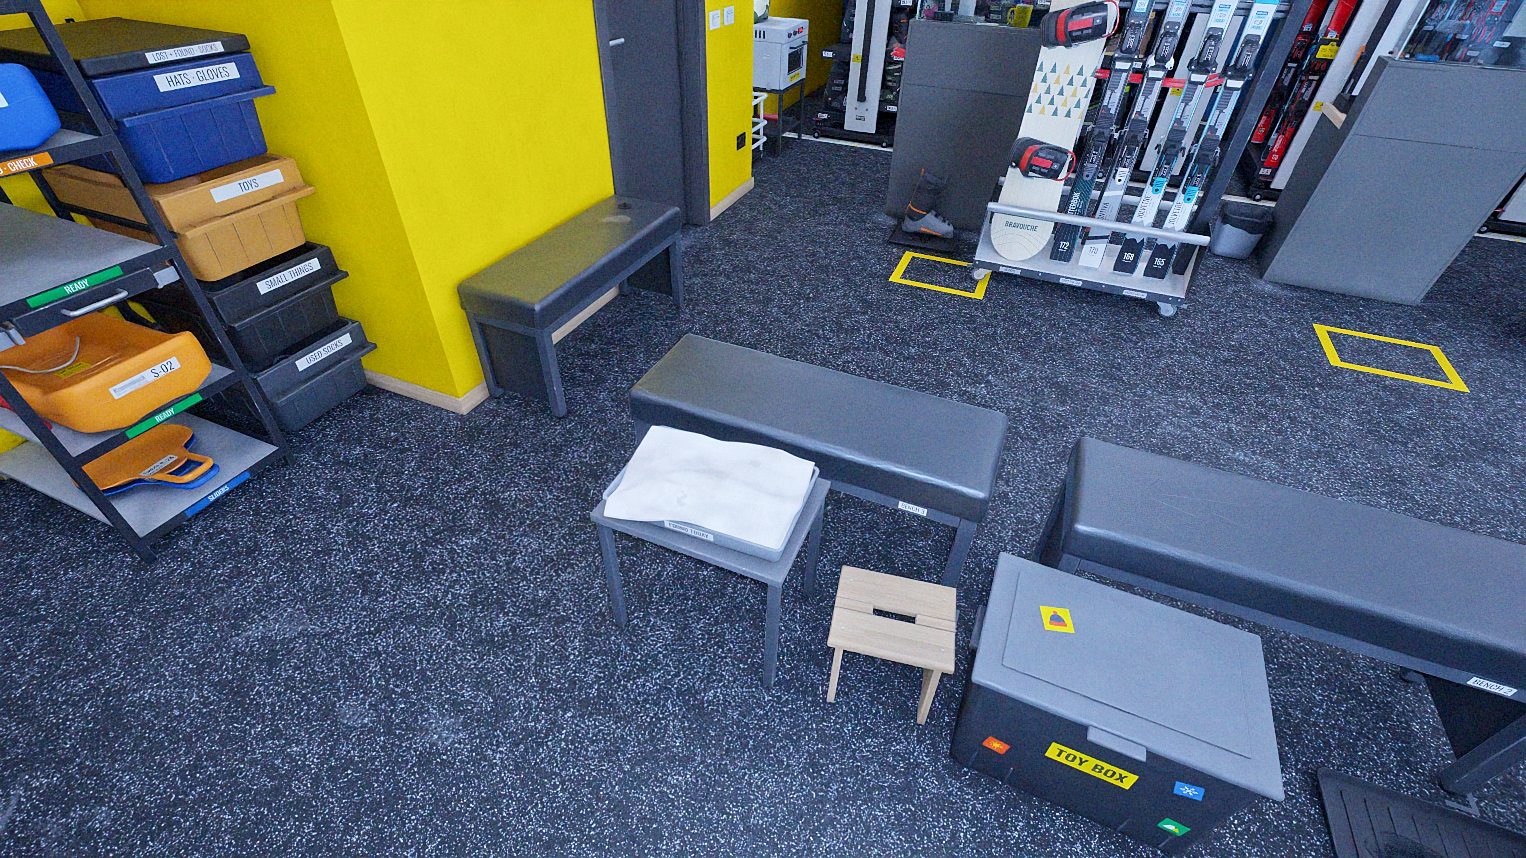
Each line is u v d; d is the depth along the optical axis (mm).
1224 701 1285
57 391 1672
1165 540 1454
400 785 1496
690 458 1639
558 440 2431
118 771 1506
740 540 1435
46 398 1691
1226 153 2914
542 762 1541
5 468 2127
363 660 1732
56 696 1639
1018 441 2484
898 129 3813
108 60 1583
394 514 2131
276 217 2057
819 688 1699
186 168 1814
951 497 1598
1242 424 2595
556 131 2607
